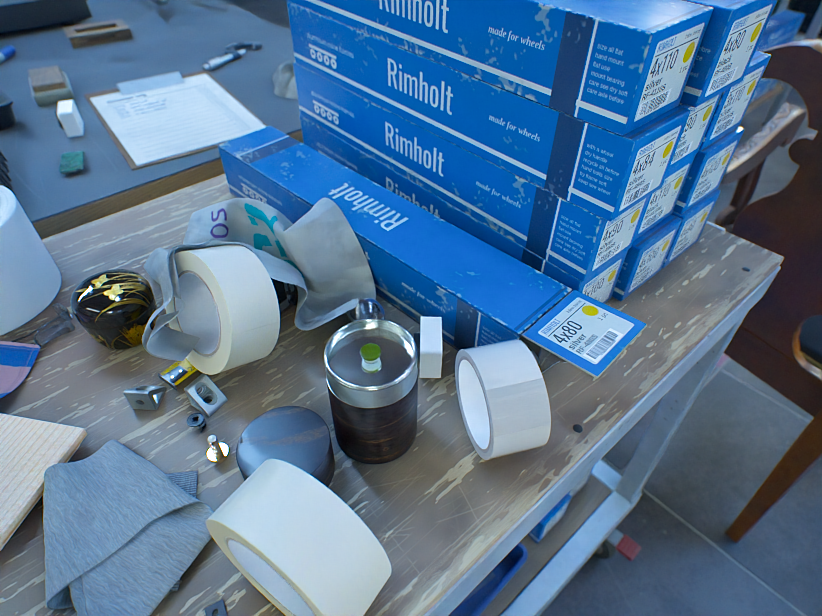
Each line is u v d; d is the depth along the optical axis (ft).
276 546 1.006
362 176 2.216
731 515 4.140
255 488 1.111
